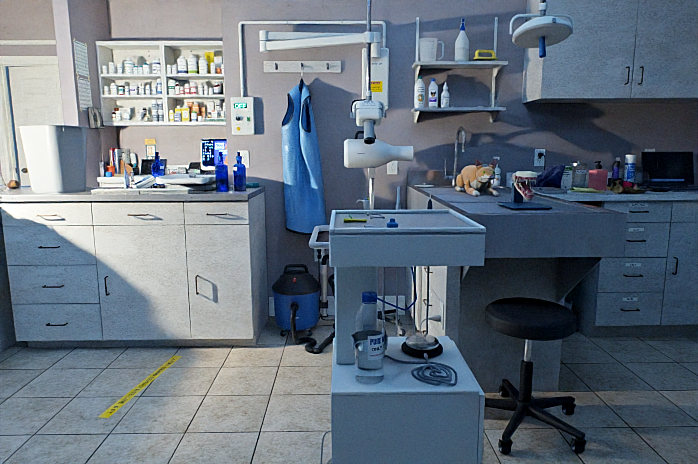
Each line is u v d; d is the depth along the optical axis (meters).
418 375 1.427
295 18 3.151
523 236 1.821
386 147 2.963
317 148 3.184
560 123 3.281
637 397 2.302
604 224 1.818
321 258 3.397
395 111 3.252
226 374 2.557
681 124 3.294
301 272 3.094
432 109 3.088
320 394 2.346
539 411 1.988
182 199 2.699
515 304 2.030
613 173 3.245
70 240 2.747
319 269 3.316
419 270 2.829
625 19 2.886
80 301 2.803
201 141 4.928
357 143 2.948
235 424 2.089
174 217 2.735
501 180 3.335
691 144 3.316
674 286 2.920
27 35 5.030
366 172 3.313
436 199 2.349
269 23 3.141
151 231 2.746
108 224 2.736
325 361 2.709
